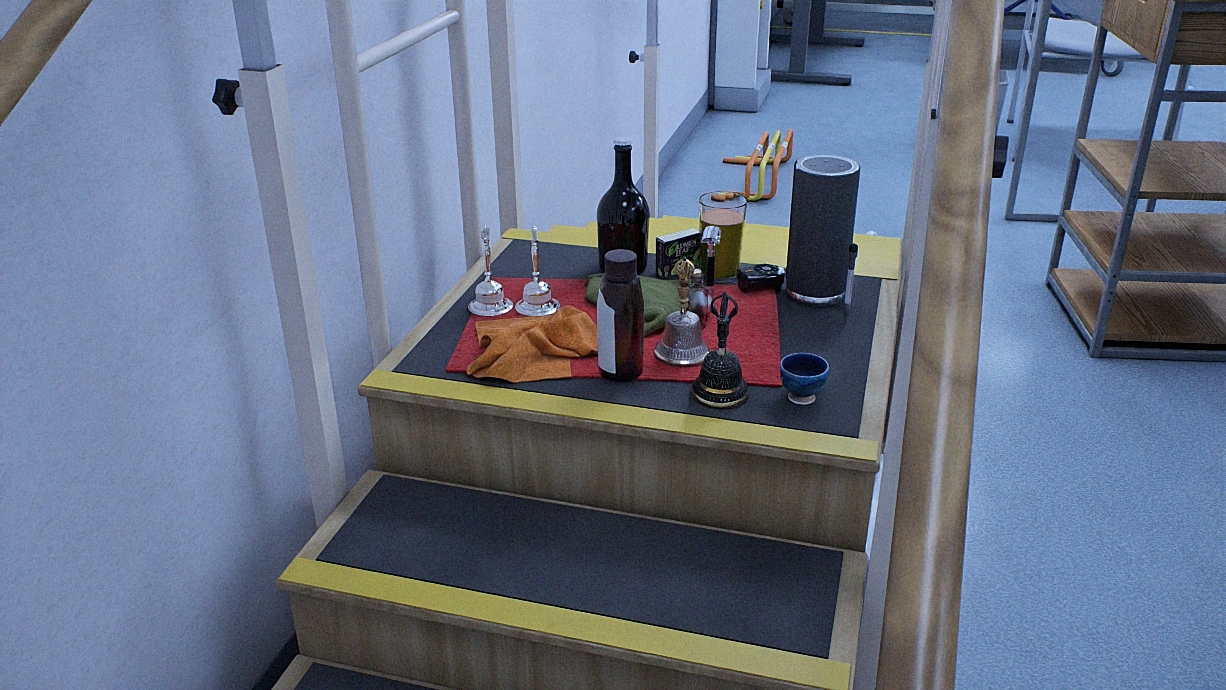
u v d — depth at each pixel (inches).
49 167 48.13
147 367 56.27
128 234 53.62
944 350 25.89
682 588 57.65
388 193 80.19
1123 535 89.53
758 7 188.57
